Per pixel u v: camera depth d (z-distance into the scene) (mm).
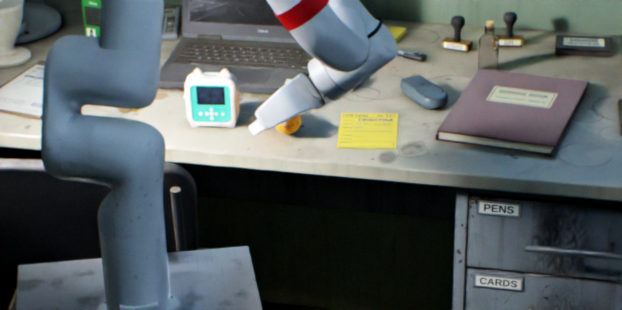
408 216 3463
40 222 2508
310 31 2246
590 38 3073
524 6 3149
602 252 2598
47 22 3173
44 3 3330
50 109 2094
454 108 2782
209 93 2729
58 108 2101
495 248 2686
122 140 2079
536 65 3001
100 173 2099
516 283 2711
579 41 3059
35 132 2758
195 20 3088
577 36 3083
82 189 2458
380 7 3218
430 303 3570
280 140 2719
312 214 3515
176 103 2863
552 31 3155
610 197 2560
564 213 2621
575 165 2618
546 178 2577
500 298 2737
